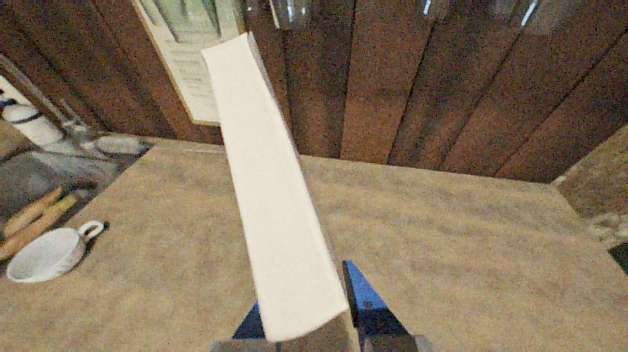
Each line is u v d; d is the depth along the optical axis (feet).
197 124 2.116
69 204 2.333
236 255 1.398
